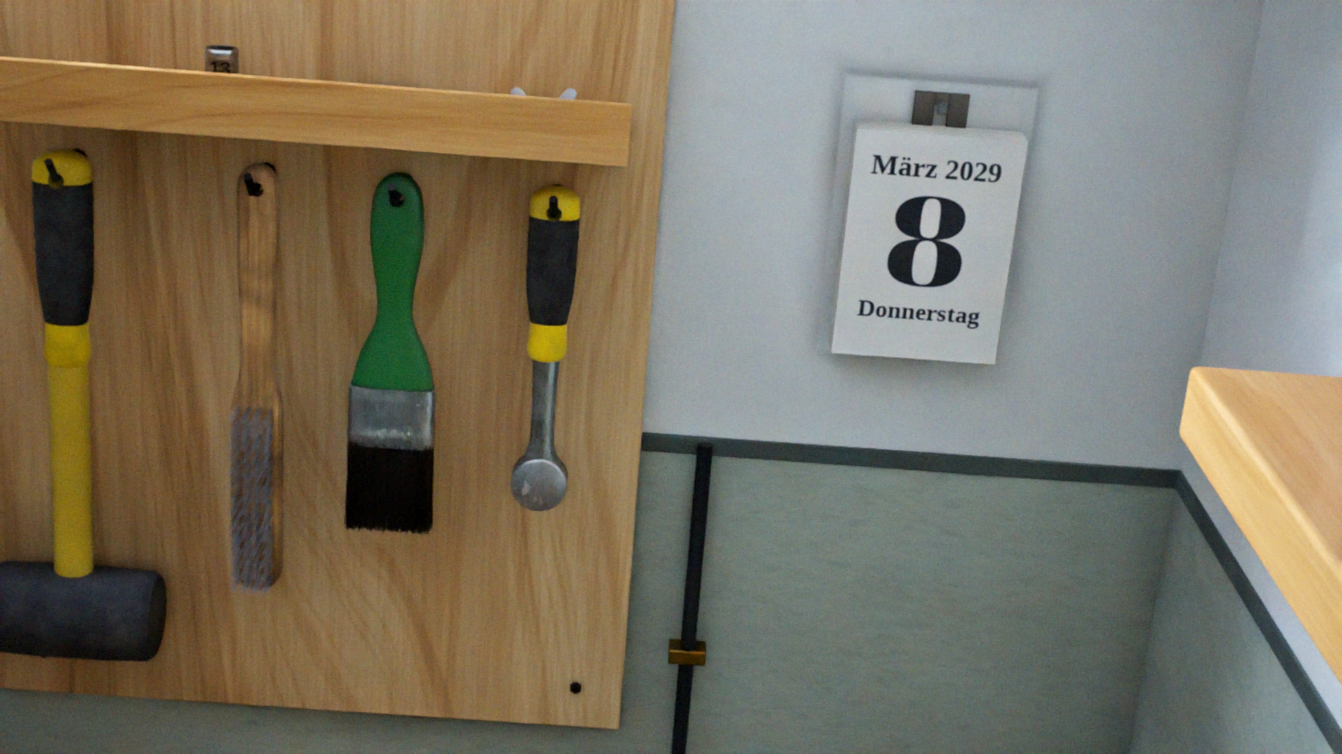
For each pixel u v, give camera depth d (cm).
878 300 118.2
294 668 126.9
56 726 130.4
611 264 117.5
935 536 125.6
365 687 127.4
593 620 125.7
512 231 116.8
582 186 115.9
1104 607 127.4
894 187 115.6
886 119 116.4
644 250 117.2
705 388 122.3
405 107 108.2
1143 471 123.9
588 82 113.7
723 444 123.3
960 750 131.0
